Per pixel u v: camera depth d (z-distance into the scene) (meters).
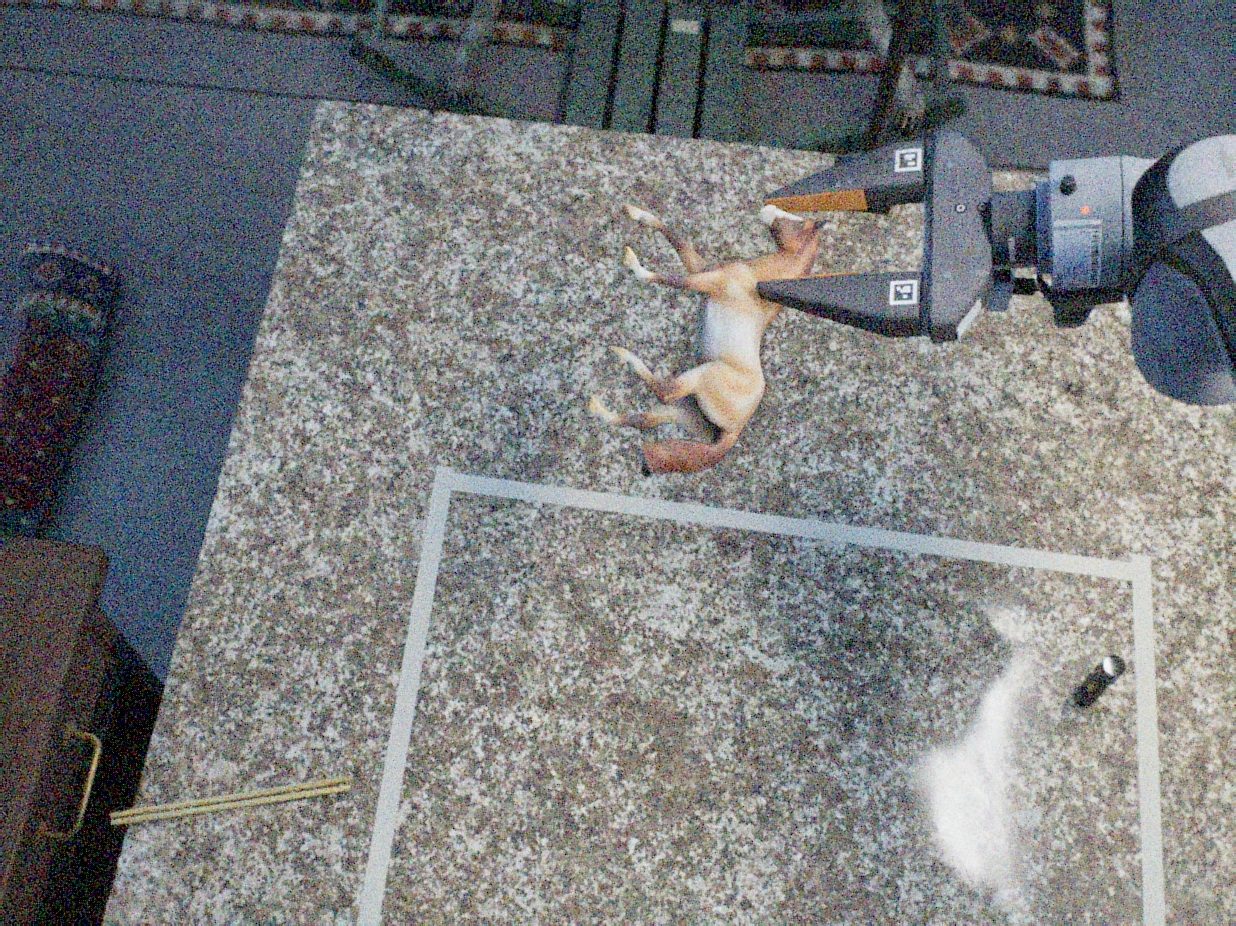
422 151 1.493
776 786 1.206
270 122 2.580
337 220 1.454
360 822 1.189
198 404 2.327
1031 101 2.618
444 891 1.166
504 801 1.198
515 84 2.624
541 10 2.635
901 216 1.463
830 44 2.668
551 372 1.379
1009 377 1.381
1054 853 1.184
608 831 1.188
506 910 1.160
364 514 1.312
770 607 1.276
